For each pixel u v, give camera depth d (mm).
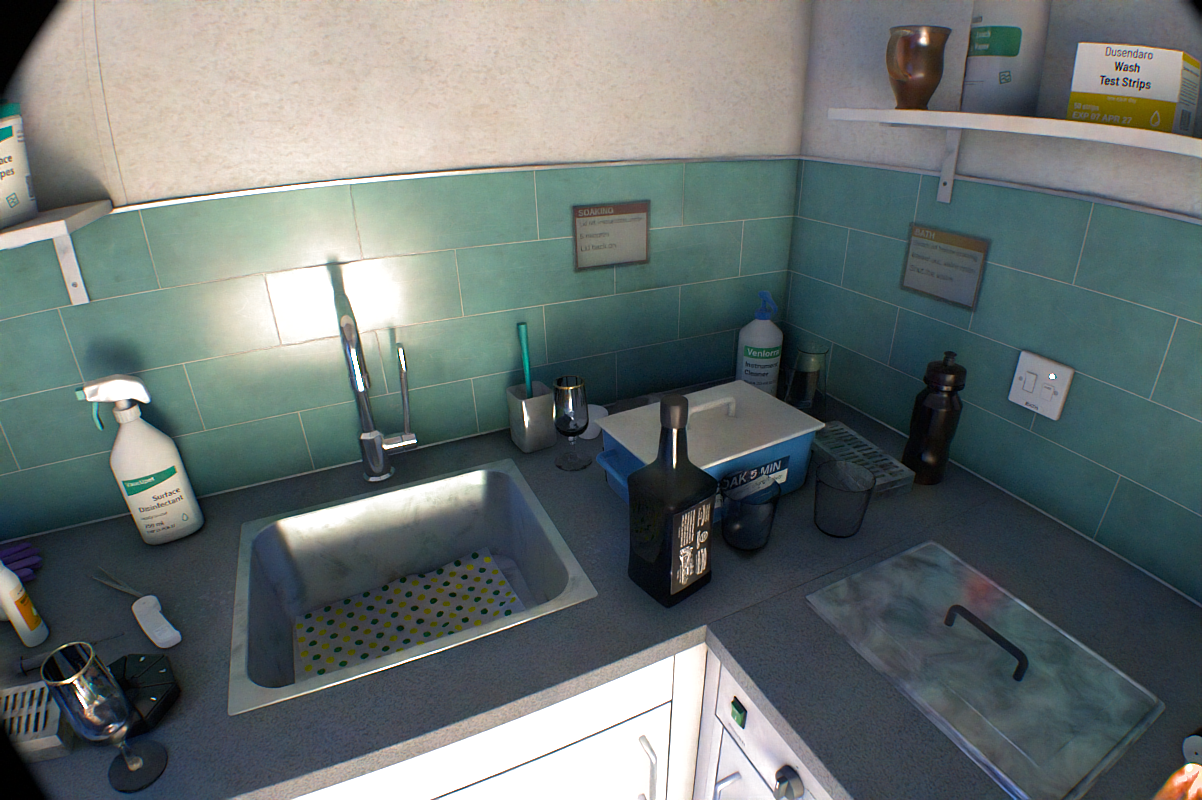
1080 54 604
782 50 1138
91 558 825
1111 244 751
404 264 985
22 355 770
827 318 1280
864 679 657
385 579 1041
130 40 694
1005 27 670
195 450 945
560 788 779
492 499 1077
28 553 797
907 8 943
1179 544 736
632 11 985
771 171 1233
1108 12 672
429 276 1011
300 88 820
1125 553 810
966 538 874
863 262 1160
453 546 1080
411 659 687
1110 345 781
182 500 863
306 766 560
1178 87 524
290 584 955
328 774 564
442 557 1077
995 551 845
